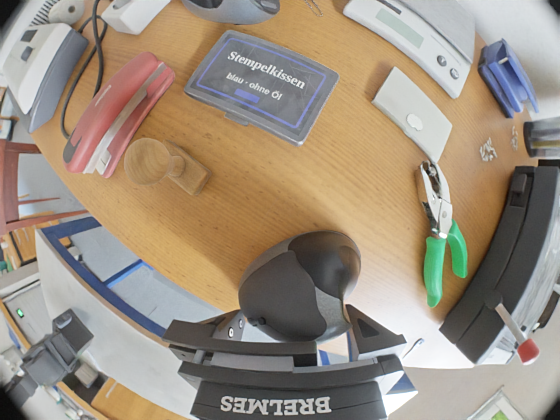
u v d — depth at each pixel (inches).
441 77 5.11
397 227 6.42
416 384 31.08
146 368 9.73
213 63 4.79
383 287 6.76
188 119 5.61
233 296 6.53
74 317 8.61
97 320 8.99
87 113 3.47
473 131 6.00
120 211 5.92
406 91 5.44
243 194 6.04
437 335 7.59
